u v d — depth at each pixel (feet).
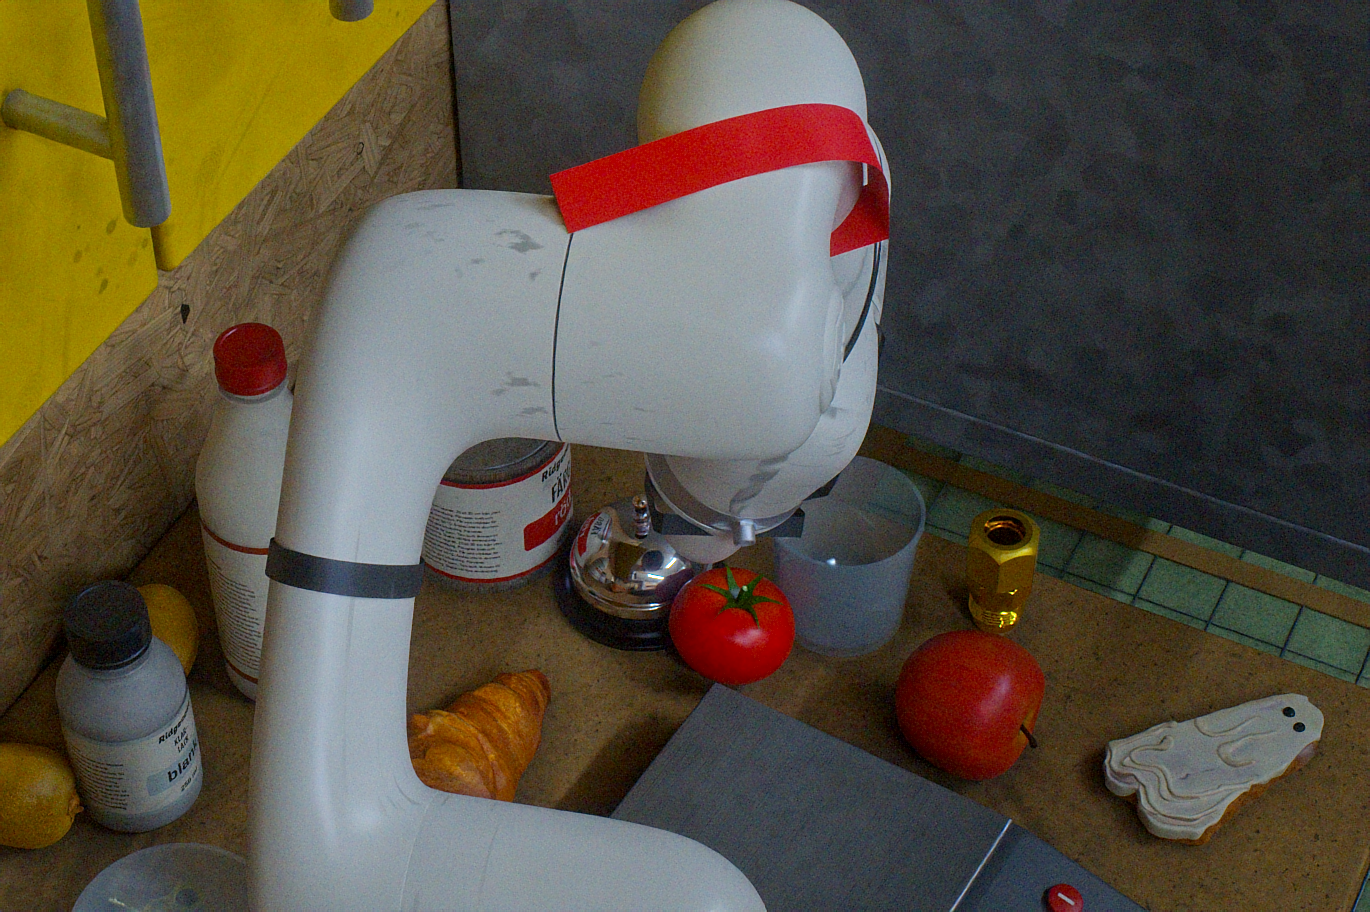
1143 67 4.059
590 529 4.232
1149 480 4.534
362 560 2.835
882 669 4.106
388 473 2.844
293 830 2.811
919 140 4.401
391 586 2.863
